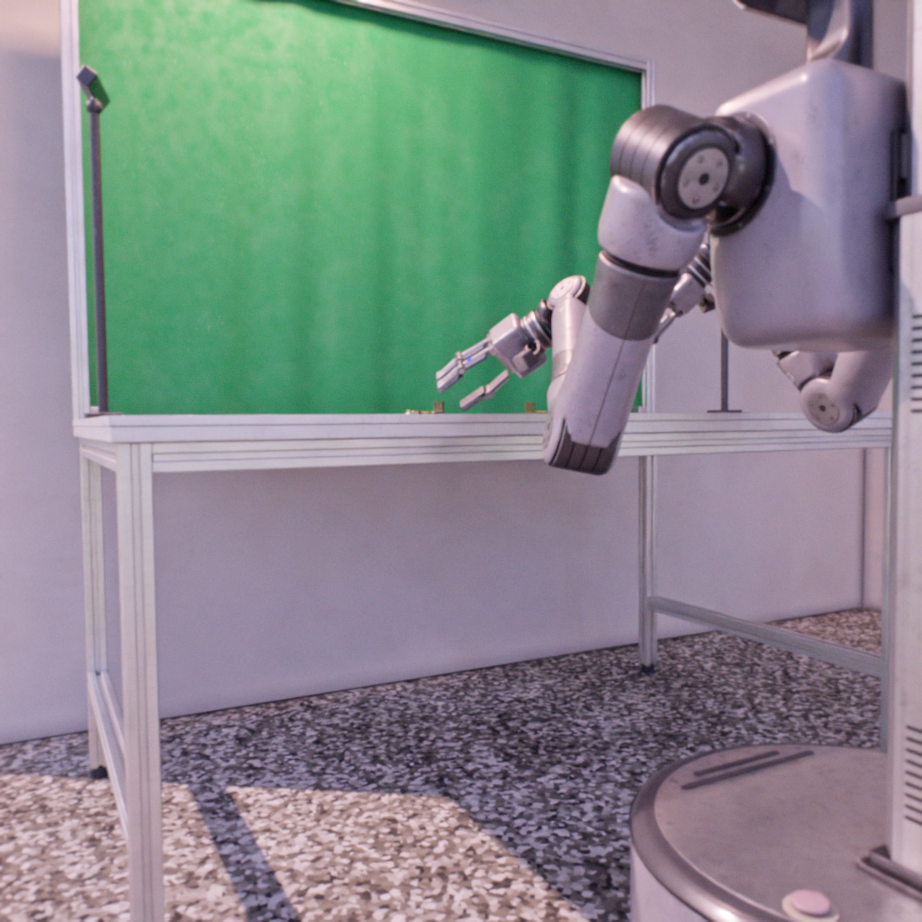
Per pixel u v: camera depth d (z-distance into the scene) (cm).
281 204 187.1
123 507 98.3
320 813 152.5
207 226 179.9
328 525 219.2
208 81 179.0
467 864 134.4
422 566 231.8
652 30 260.3
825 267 80.4
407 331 203.5
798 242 81.7
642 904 90.2
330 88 191.6
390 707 209.0
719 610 281.8
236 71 181.8
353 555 222.6
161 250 176.5
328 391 194.3
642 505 234.0
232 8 180.8
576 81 223.2
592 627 258.5
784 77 83.0
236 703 210.1
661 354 266.6
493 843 141.0
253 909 122.5
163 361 177.5
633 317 89.4
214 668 207.3
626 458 261.9
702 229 85.0
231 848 140.2
